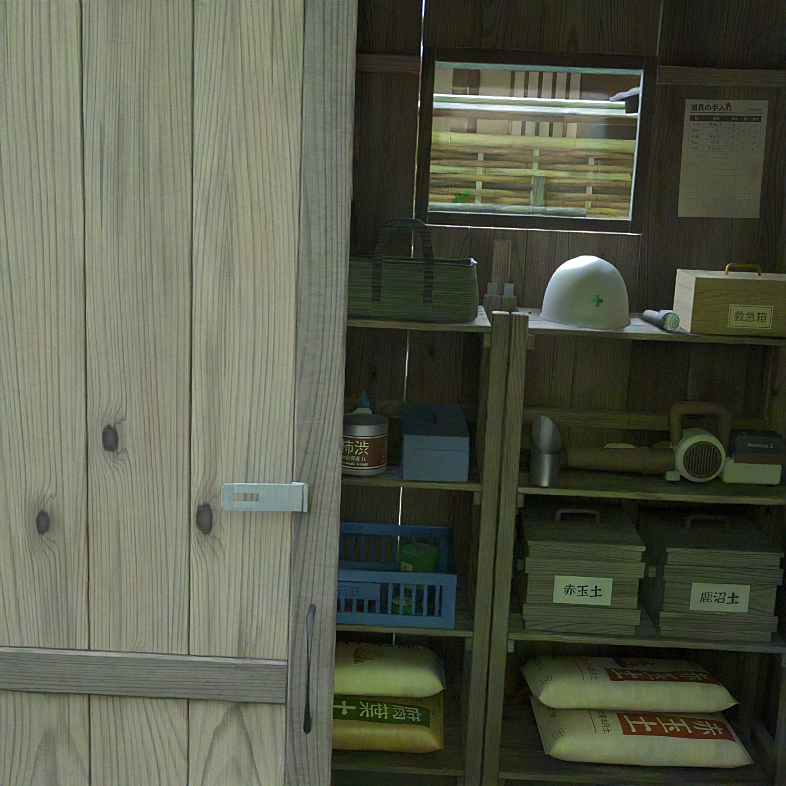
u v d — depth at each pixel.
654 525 2.885
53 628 1.501
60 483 1.461
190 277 1.405
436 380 3.073
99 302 1.413
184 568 1.480
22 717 1.528
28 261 1.404
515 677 3.241
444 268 2.623
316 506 1.450
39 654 1.501
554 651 3.222
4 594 1.493
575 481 2.748
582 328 2.630
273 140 1.368
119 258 1.401
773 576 2.730
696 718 2.958
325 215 1.376
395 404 3.048
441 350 3.056
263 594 1.485
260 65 1.351
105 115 1.367
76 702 1.522
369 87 2.923
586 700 2.893
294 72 1.351
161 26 1.345
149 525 1.470
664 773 2.862
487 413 2.648
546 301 2.761
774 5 2.859
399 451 2.956
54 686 1.510
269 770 1.536
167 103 1.362
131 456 1.452
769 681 3.189
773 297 2.611
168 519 1.467
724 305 2.618
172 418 1.440
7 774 1.546
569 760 2.857
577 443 3.099
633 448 2.785
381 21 2.890
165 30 1.345
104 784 1.545
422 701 2.996
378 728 2.857
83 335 1.422
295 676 1.498
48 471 1.458
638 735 2.862
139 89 1.360
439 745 2.846
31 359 1.429
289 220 1.386
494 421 2.651
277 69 1.351
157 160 1.376
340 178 1.366
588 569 2.736
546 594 2.760
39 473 1.459
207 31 1.344
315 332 1.405
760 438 2.745
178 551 1.476
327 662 1.492
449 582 2.741
